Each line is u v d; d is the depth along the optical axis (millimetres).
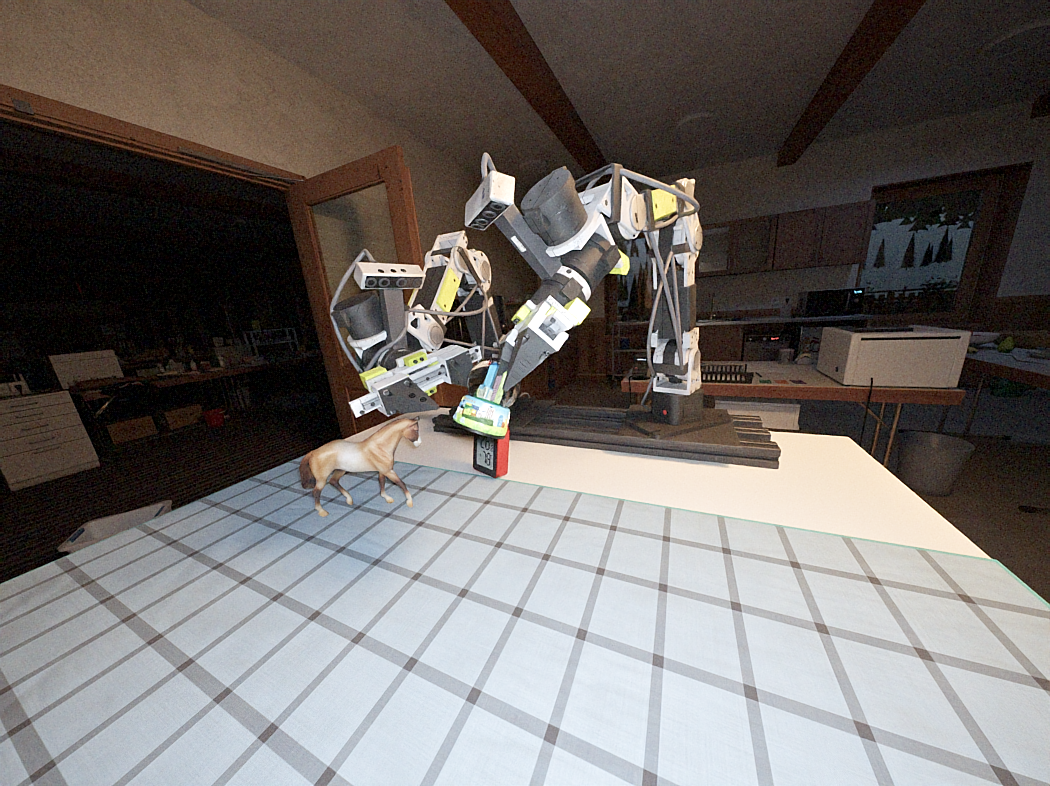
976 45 2247
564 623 337
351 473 706
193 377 3860
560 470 655
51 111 1240
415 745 249
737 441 618
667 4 1790
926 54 2313
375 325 479
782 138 3488
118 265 6978
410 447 826
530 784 224
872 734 235
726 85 2532
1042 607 313
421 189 3025
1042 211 3149
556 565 414
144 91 1464
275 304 8347
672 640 312
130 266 7133
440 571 418
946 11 1943
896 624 310
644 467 642
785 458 635
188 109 1598
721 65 2304
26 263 5971
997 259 3407
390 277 445
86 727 273
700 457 647
